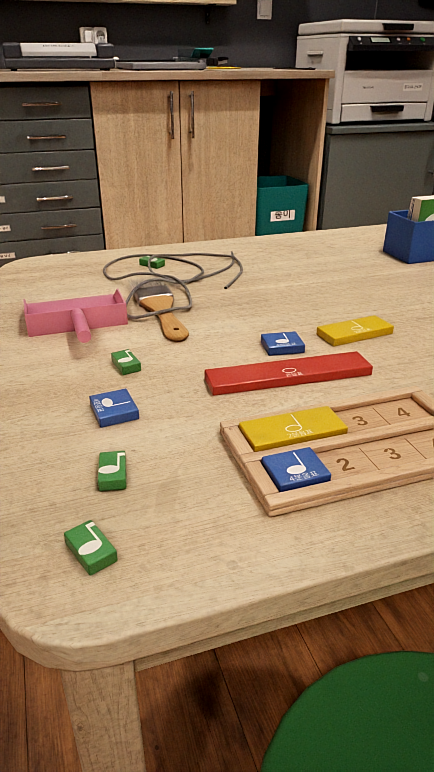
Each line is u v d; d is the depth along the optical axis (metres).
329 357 0.556
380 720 0.487
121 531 0.366
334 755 0.463
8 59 2.026
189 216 2.432
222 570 0.338
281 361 0.549
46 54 2.064
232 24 2.632
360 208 2.673
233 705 0.832
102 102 2.117
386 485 0.399
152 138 2.233
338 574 0.336
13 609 0.314
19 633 0.304
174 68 2.203
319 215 2.661
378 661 0.535
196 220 2.450
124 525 0.371
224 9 2.592
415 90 2.541
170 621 0.308
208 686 0.854
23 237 2.259
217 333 0.628
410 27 2.375
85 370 0.553
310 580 0.332
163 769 0.754
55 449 0.442
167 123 2.224
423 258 0.840
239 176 2.416
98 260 0.852
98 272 0.804
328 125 2.524
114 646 0.301
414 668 0.529
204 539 0.360
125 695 0.374
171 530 0.367
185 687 0.852
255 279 0.780
